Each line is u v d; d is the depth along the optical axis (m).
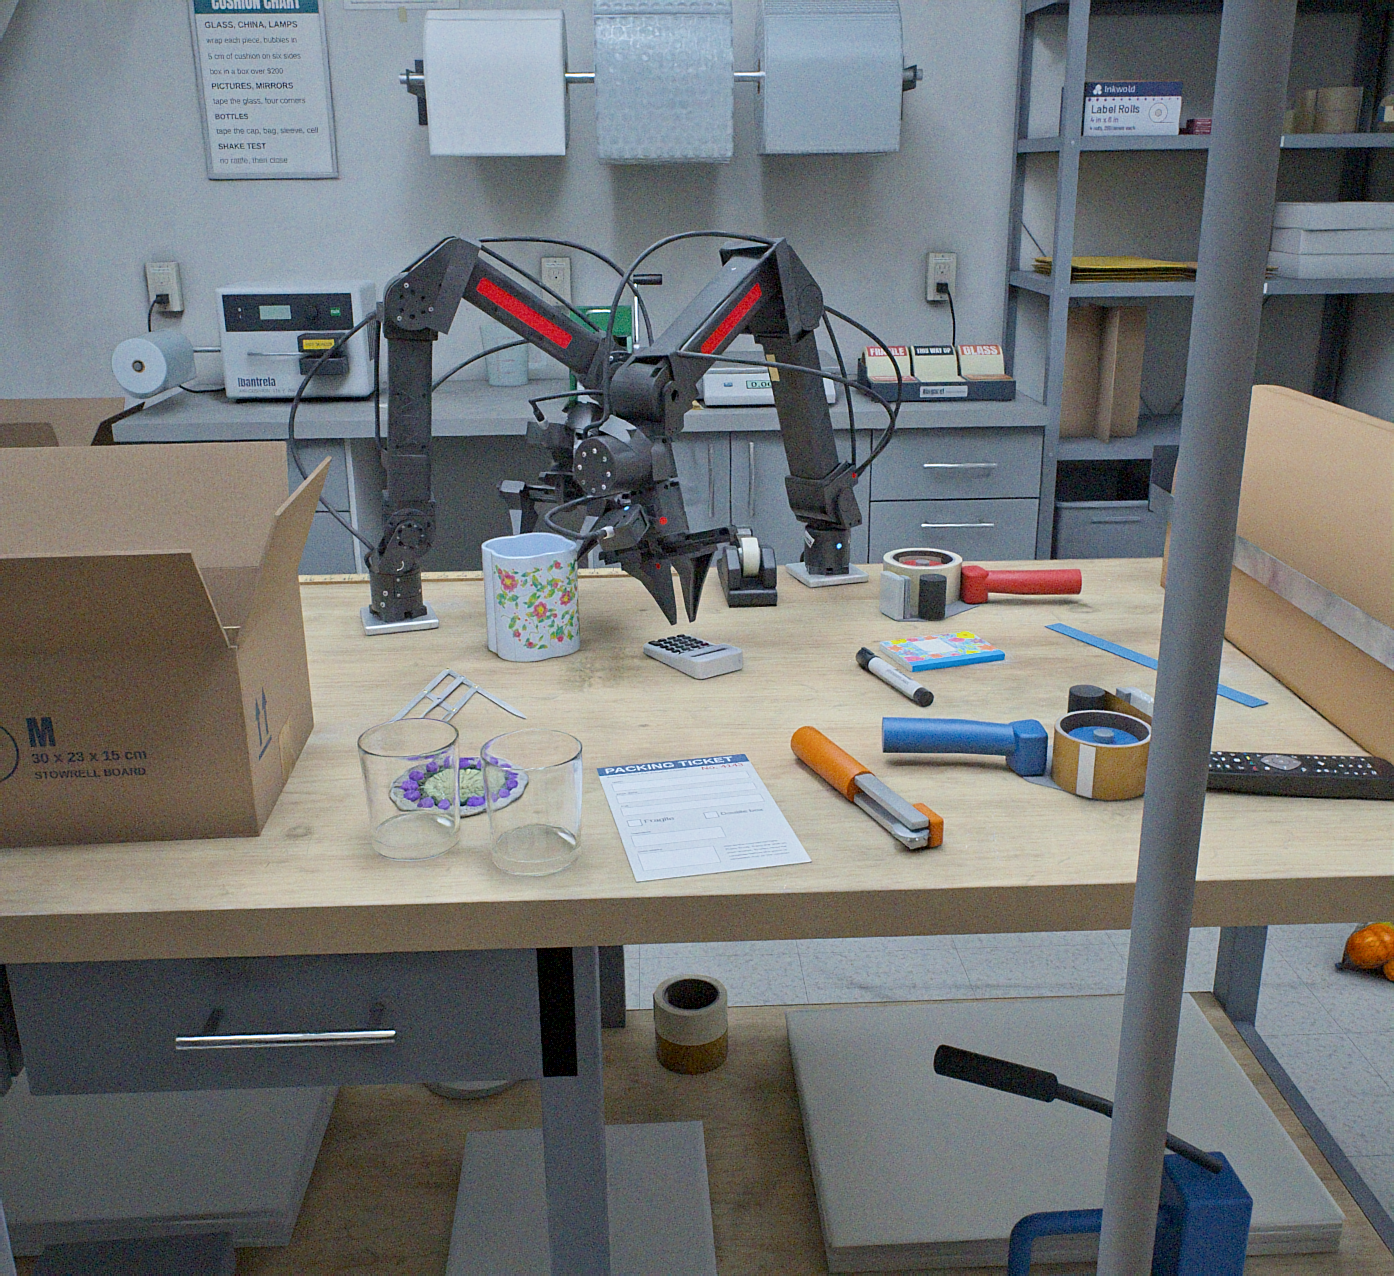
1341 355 3.685
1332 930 2.680
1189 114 3.488
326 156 3.433
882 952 2.622
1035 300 3.618
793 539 3.205
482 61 3.004
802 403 1.676
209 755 1.104
